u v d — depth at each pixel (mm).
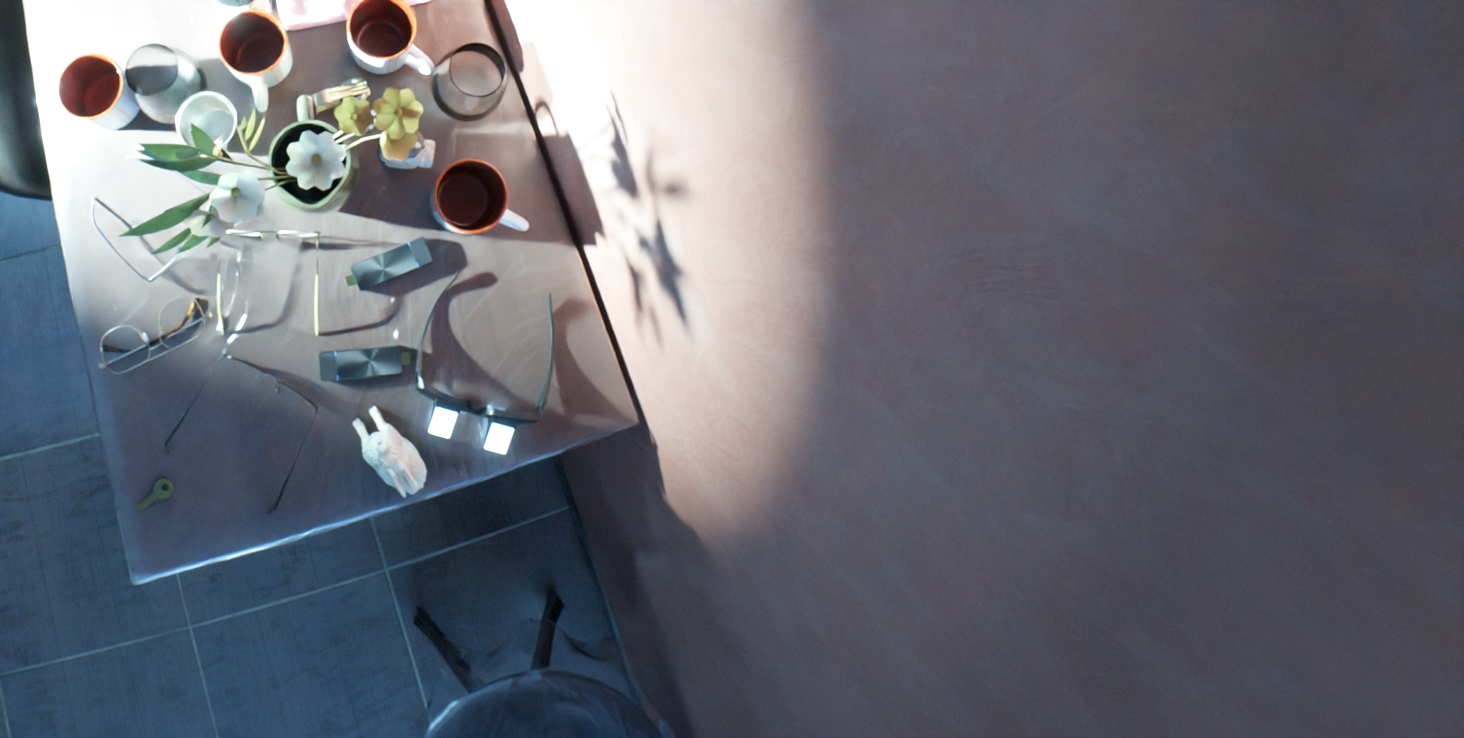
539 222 860
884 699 414
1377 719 157
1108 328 224
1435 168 133
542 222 860
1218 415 191
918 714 380
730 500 598
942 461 323
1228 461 190
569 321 819
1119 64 203
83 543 1379
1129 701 237
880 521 384
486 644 1302
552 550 1361
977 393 292
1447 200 132
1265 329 175
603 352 805
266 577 1355
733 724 727
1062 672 268
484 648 1299
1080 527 249
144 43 949
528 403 788
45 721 1258
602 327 815
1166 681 220
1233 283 181
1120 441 227
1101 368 230
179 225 867
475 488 1409
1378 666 156
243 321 827
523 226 797
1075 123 223
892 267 333
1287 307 168
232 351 815
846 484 412
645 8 535
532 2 798
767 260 451
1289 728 180
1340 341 157
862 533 405
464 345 813
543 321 820
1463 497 135
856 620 431
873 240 343
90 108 914
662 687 1018
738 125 448
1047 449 259
